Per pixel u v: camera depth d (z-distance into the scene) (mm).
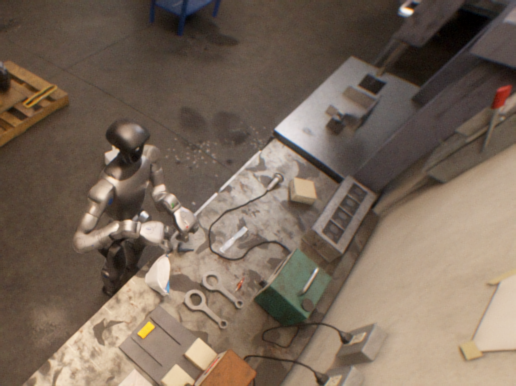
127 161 958
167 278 1060
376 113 1643
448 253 685
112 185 1034
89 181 2420
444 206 871
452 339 498
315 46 3295
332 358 849
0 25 3372
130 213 1230
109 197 1034
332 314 1090
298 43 3309
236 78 2987
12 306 2052
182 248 1208
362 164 1427
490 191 737
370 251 1164
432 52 2816
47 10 3502
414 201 1102
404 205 1166
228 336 1102
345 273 1197
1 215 2306
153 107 2760
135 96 2819
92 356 1075
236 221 1275
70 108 2747
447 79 1549
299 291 969
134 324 1116
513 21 825
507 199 662
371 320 792
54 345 1964
